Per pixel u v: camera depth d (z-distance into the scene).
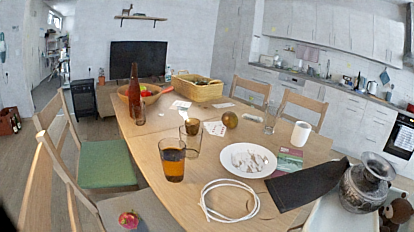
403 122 0.847
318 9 1.919
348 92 1.551
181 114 0.818
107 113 1.757
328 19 1.834
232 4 2.850
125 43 1.911
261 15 2.670
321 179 0.389
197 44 3.062
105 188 0.496
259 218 0.272
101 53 1.822
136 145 0.494
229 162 0.482
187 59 3.004
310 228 0.215
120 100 0.847
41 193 0.091
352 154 1.504
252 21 2.586
